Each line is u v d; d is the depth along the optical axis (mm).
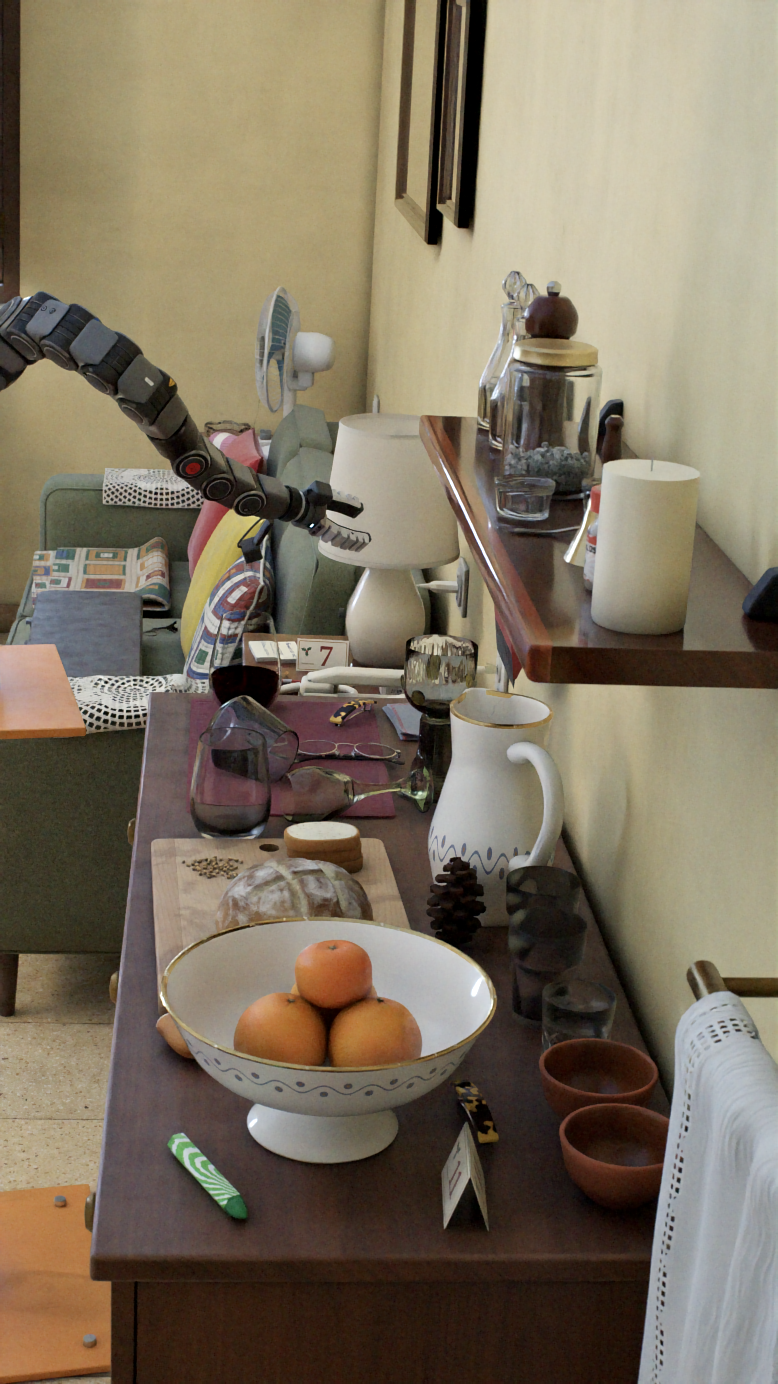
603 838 2148
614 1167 1552
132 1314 1532
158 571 4717
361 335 5639
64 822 3479
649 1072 1709
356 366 5665
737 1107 1215
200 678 3680
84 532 5024
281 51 5382
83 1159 3210
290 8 5349
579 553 1601
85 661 3844
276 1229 1540
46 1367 2693
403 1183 1610
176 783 2406
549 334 1879
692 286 1804
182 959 1688
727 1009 1316
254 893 1908
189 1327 1537
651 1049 1893
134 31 5336
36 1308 2814
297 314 5364
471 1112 1680
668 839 1847
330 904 1899
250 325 5606
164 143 5433
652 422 1958
